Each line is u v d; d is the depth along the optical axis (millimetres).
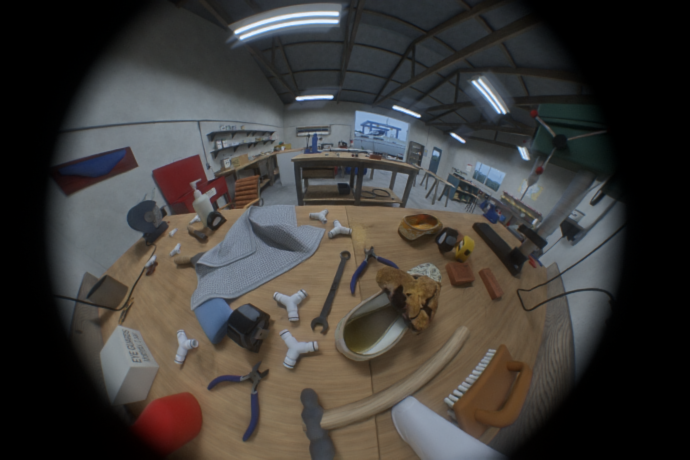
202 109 623
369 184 3199
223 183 1246
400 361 87
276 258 250
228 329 77
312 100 3533
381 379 69
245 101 1459
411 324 99
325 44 873
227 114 1170
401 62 1064
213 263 194
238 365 62
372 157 1533
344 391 59
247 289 178
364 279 223
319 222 363
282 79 1457
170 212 602
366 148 9217
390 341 105
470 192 2807
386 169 1620
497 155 1649
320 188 2273
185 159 687
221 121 1113
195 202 241
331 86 2636
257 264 230
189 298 111
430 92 1732
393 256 267
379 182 3425
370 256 254
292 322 148
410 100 2661
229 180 1847
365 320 146
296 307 163
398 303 126
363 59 1298
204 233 285
